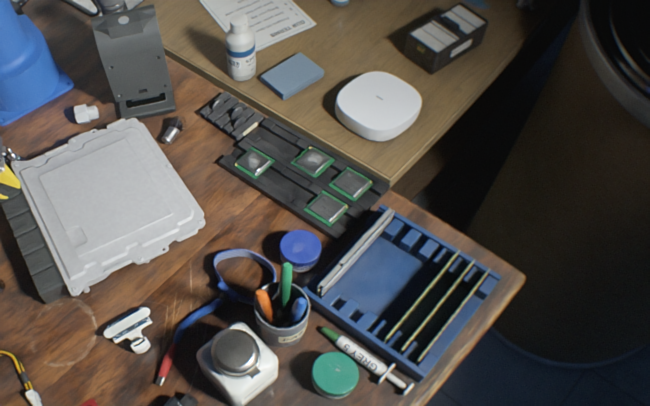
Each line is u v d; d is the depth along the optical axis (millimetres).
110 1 785
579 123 908
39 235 726
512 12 1054
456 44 974
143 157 762
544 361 1400
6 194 691
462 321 611
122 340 675
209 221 735
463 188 1706
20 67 836
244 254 696
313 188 721
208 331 662
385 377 602
